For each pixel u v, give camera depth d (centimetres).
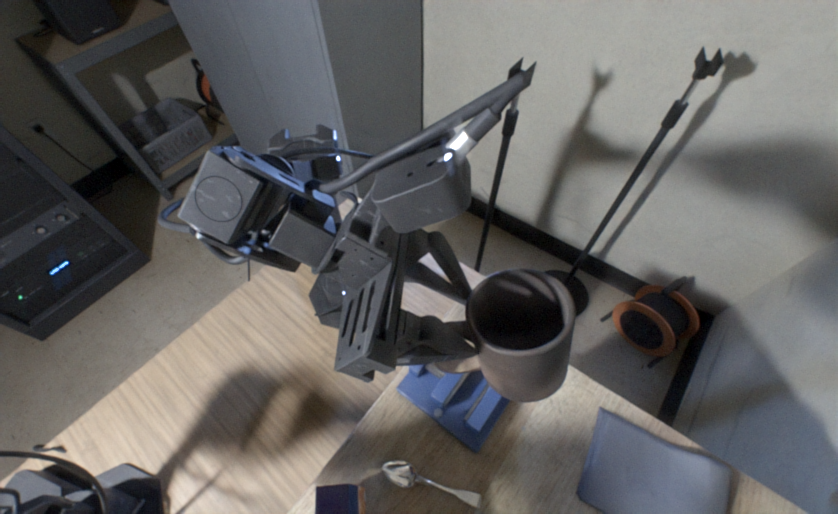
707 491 46.7
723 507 46.3
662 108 105.5
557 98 122.6
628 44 100.1
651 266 145.5
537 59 117.9
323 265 23.5
